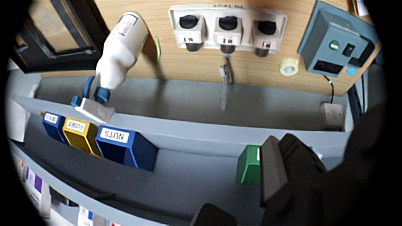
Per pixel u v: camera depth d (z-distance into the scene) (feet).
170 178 1.536
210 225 0.219
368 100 1.672
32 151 1.735
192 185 1.491
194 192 1.458
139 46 1.262
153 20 1.281
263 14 1.068
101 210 0.905
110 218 0.879
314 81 1.599
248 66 1.626
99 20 1.282
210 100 1.925
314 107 1.756
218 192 1.439
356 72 1.262
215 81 1.938
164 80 2.104
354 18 0.750
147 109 1.945
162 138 1.282
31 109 1.665
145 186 1.510
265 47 1.101
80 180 1.545
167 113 1.900
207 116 1.843
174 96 1.989
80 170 1.603
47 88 2.348
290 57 1.395
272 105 1.828
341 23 0.762
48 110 1.342
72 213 1.337
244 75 1.760
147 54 1.675
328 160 1.409
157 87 2.068
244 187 1.434
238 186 1.446
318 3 0.804
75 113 1.285
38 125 1.946
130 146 1.148
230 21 1.053
